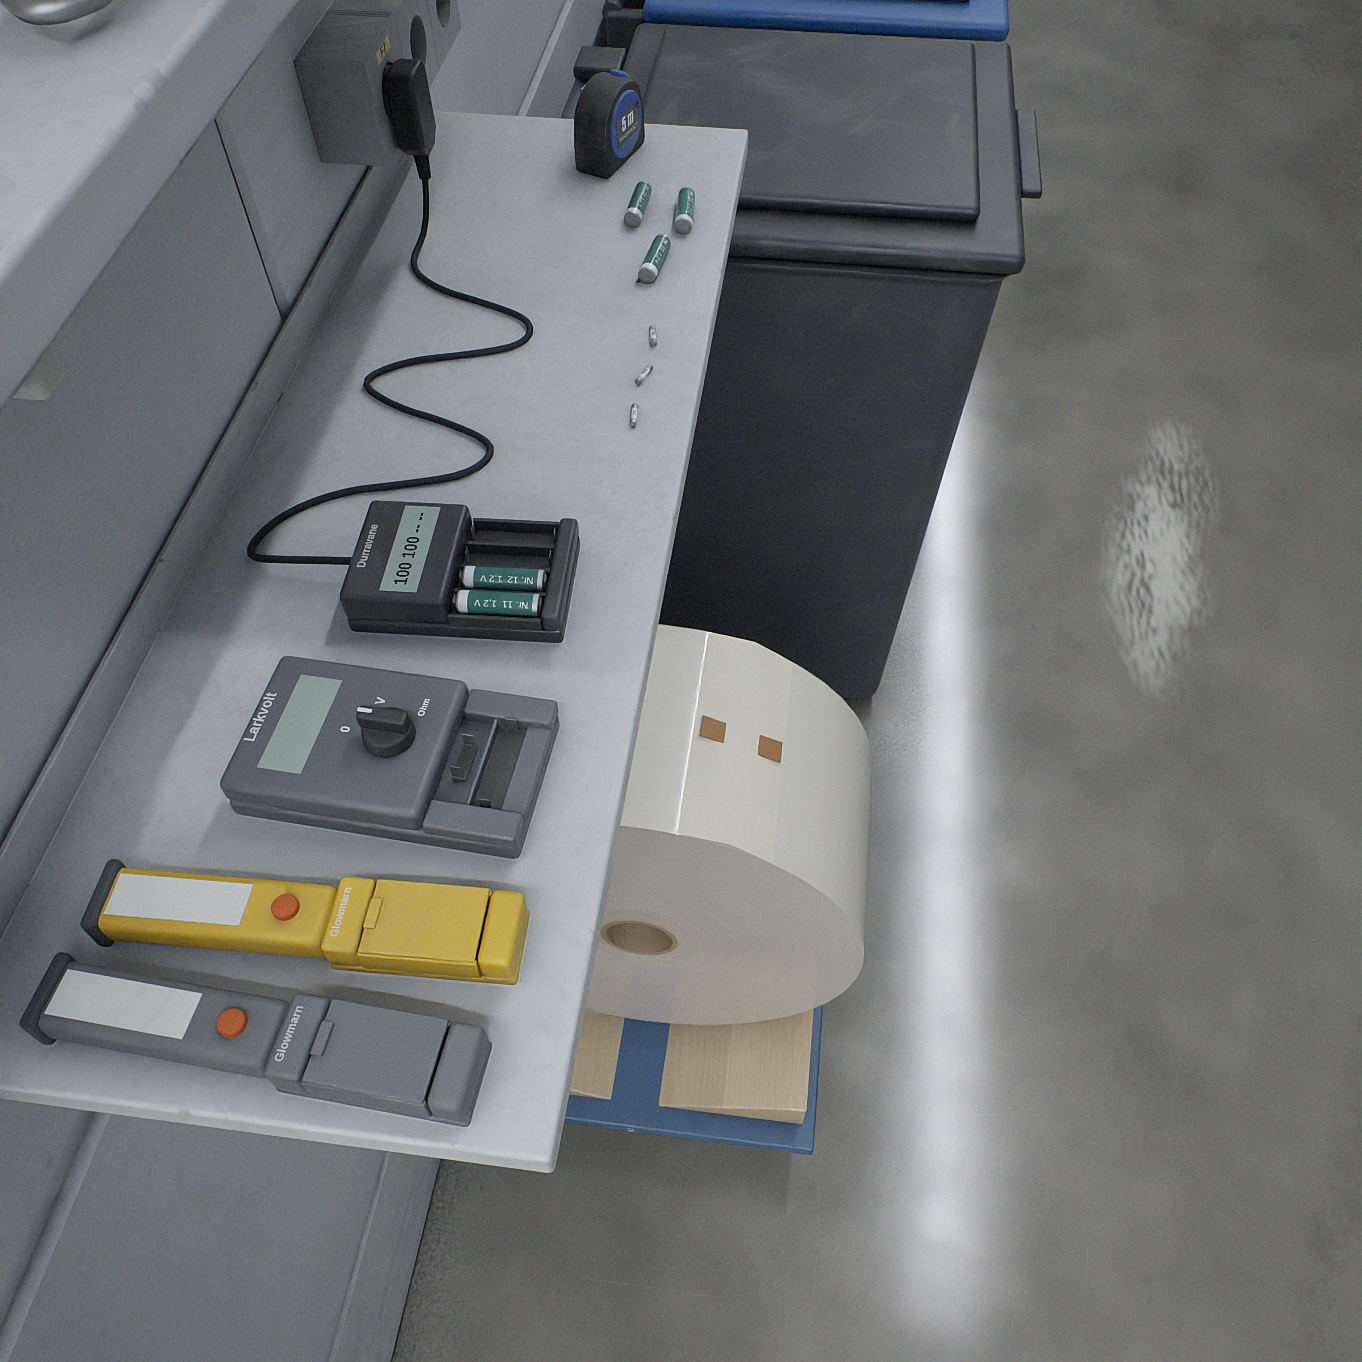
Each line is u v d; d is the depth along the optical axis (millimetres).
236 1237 924
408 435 814
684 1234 1479
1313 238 2766
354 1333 1244
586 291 912
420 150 884
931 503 1554
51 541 610
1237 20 3426
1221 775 1879
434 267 933
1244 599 2100
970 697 1975
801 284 1283
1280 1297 1432
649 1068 1485
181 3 304
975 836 1817
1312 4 3483
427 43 933
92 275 264
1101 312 2602
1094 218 2822
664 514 767
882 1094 1582
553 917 596
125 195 273
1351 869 1778
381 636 707
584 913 597
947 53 1428
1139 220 2816
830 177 1264
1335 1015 1642
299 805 608
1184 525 2211
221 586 732
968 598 2106
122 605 681
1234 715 1949
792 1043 1450
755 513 1595
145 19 299
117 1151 735
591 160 995
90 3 285
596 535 756
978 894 1758
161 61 286
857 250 1229
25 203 248
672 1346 1405
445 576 690
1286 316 2589
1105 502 2249
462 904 572
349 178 937
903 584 1688
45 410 595
